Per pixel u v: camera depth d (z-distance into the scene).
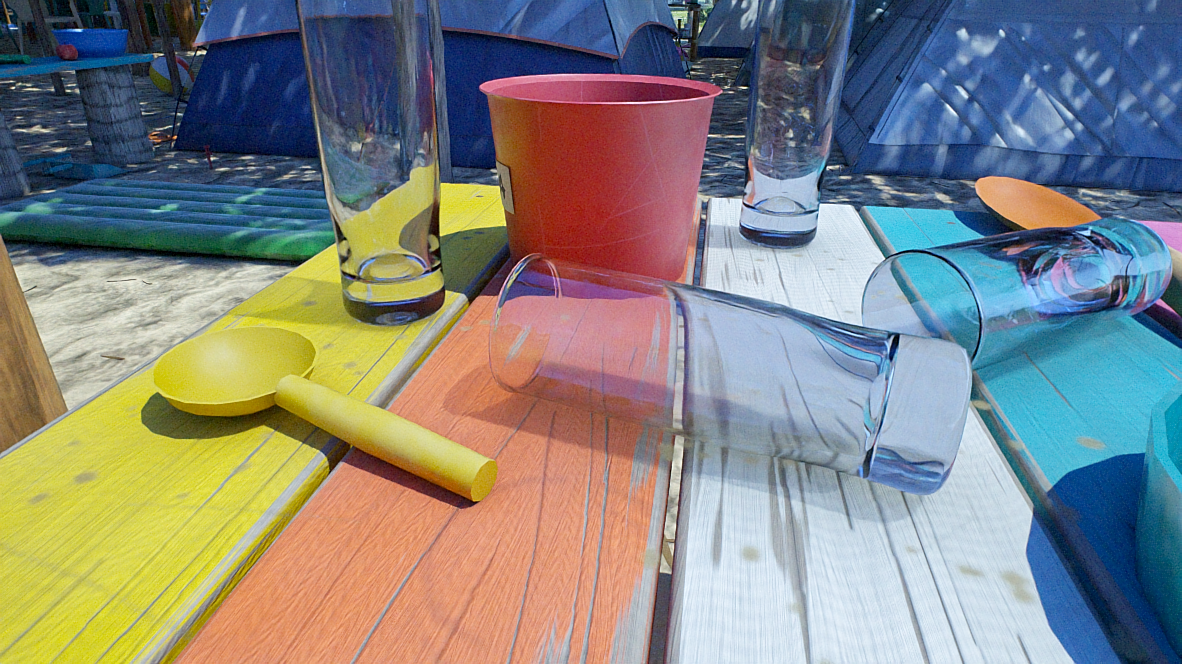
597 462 0.249
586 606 0.190
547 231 0.373
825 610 0.190
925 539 0.215
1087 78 3.075
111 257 2.149
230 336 0.298
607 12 3.402
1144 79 3.034
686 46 11.185
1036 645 0.180
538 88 0.433
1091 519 0.225
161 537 0.213
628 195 0.357
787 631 0.184
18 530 0.215
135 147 3.303
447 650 0.177
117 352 1.586
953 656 0.177
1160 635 0.184
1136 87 3.039
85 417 0.272
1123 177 3.037
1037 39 3.127
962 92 3.168
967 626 0.186
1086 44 3.083
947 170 3.173
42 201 2.431
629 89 0.442
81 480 0.237
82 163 3.302
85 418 0.271
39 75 6.607
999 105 3.139
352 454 0.252
